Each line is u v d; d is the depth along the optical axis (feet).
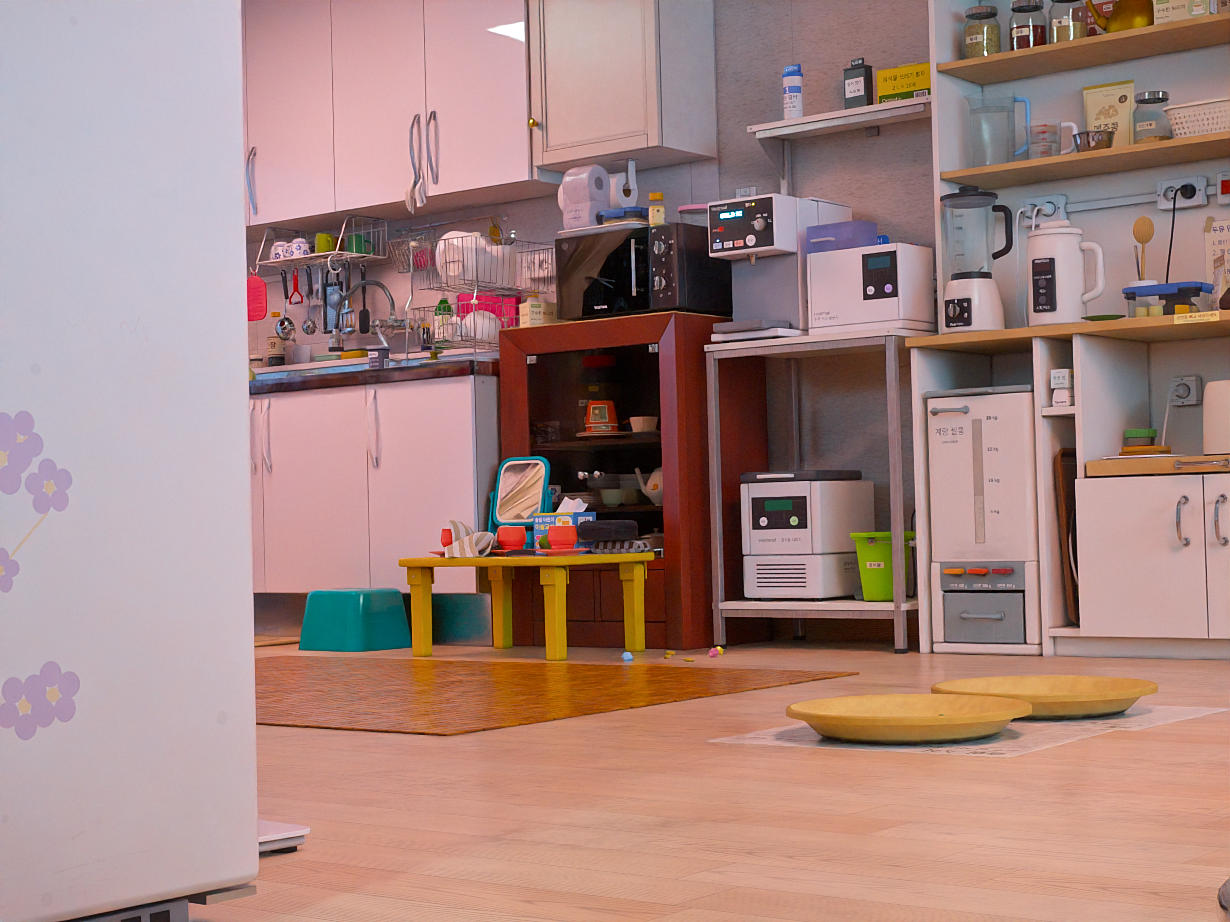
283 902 6.515
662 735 11.217
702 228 18.814
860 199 19.152
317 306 23.744
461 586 19.555
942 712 11.302
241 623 6.139
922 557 17.083
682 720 12.016
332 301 22.641
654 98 19.439
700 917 6.093
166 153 5.983
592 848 7.424
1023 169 17.188
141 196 5.904
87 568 5.702
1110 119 17.245
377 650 19.476
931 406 17.060
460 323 19.787
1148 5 16.695
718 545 18.381
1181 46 16.908
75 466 5.683
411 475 19.985
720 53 20.181
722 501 18.867
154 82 5.958
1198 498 15.517
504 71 20.662
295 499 21.026
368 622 19.455
